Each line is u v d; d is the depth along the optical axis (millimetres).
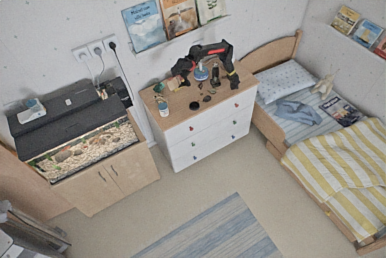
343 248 2040
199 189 2374
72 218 2311
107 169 1892
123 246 2152
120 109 1581
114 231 2223
